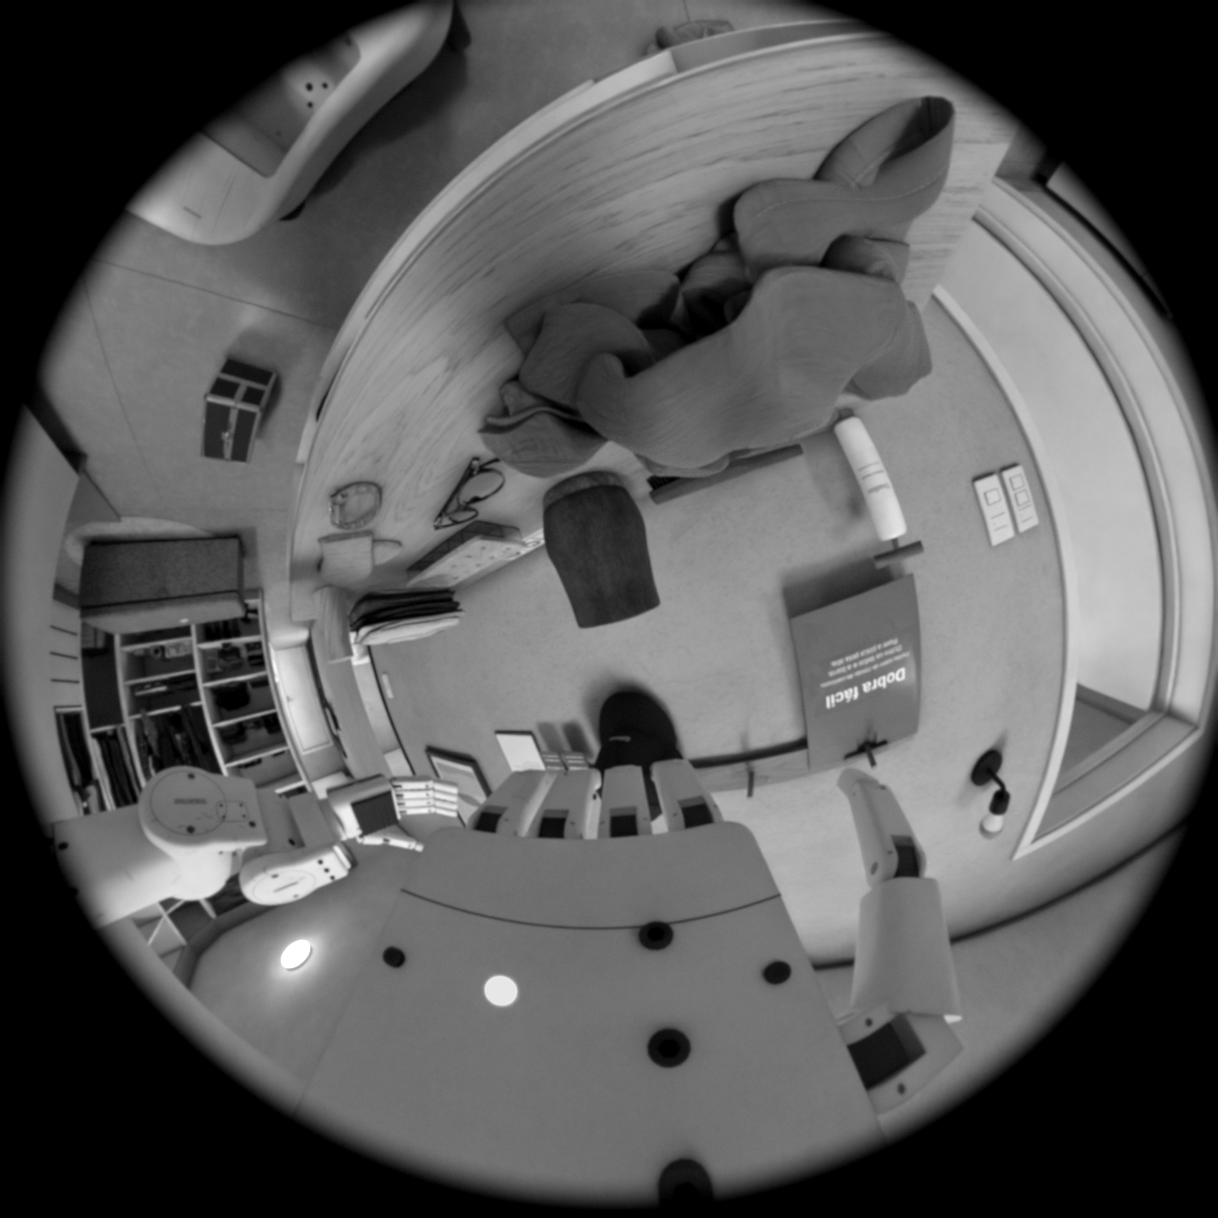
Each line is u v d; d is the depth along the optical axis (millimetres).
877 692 329
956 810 209
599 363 108
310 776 2756
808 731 387
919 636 288
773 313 74
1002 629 203
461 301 84
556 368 120
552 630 624
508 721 720
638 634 541
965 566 253
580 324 95
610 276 92
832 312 62
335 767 3352
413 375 118
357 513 221
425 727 981
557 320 95
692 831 51
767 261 66
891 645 314
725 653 475
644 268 92
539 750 675
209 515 453
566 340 103
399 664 1024
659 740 491
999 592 208
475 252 59
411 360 106
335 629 329
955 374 187
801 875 386
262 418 403
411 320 80
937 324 168
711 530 471
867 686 337
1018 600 179
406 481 220
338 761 3477
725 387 111
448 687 841
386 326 75
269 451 542
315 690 3627
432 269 58
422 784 246
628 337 104
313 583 296
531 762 691
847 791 76
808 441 380
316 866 82
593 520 329
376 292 185
